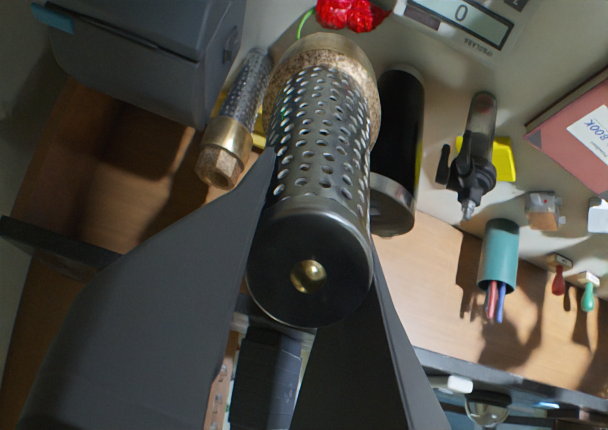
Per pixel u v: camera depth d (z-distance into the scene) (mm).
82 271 316
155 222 420
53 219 301
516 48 329
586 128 387
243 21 296
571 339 824
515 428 16506
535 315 773
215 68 269
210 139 304
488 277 615
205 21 202
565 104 371
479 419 637
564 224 619
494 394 628
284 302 93
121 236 392
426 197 609
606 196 494
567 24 294
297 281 88
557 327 804
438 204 625
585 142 408
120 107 386
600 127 381
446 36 294
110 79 213
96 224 372
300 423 106
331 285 94
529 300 768
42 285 376
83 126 313
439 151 496
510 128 435
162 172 427
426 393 96
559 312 811
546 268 791
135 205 404
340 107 115
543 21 296
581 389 827
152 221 418
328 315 100
